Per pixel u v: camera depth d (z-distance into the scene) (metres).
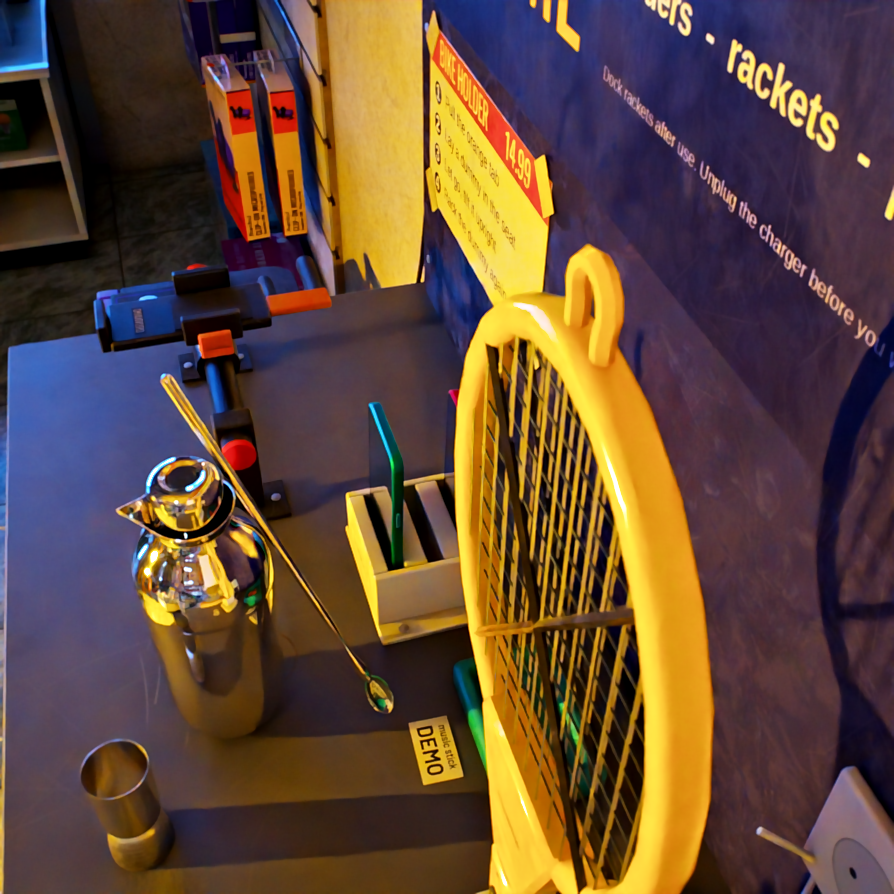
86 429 0.978
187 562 0.613
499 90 0.786
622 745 0.732
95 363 1.052
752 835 0.608
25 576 0.845
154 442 0.964
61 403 1.005
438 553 0.797
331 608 0.821
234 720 0.705
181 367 1.041
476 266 0.931
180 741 0.733
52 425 0.982
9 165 2.581
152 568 0.619
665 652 0.265
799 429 0.477
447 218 0.995
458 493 0.444
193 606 0.618
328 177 1.669
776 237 0.465
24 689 0.765
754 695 0.572
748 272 0.493
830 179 0.420
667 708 0.269
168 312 0.886
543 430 0.326
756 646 0.558
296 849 0.675
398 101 1.177
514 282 0.835
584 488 0.329
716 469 0.564
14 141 2.598
